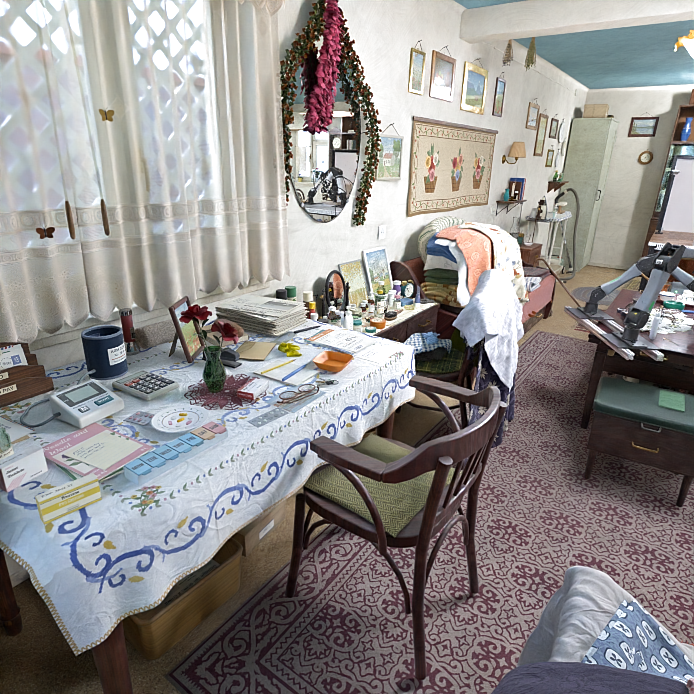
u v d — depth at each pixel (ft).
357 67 7.996
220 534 3.573
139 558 3.012
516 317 7.777
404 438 8.612
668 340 7.947
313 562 5.898
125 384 4.454
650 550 6.224
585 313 8.764
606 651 2.792
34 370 4.388
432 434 8.725
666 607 5.425
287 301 6.472
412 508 4.555
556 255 21.579
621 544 6.309
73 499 2.935
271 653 4.805
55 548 2.692
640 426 6.913
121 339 4.708
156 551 3.105
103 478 3.249
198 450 3.560
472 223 10.463
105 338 4.547
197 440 3.571
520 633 5.079
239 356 5.034
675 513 6.901
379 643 4.934
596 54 14.937
